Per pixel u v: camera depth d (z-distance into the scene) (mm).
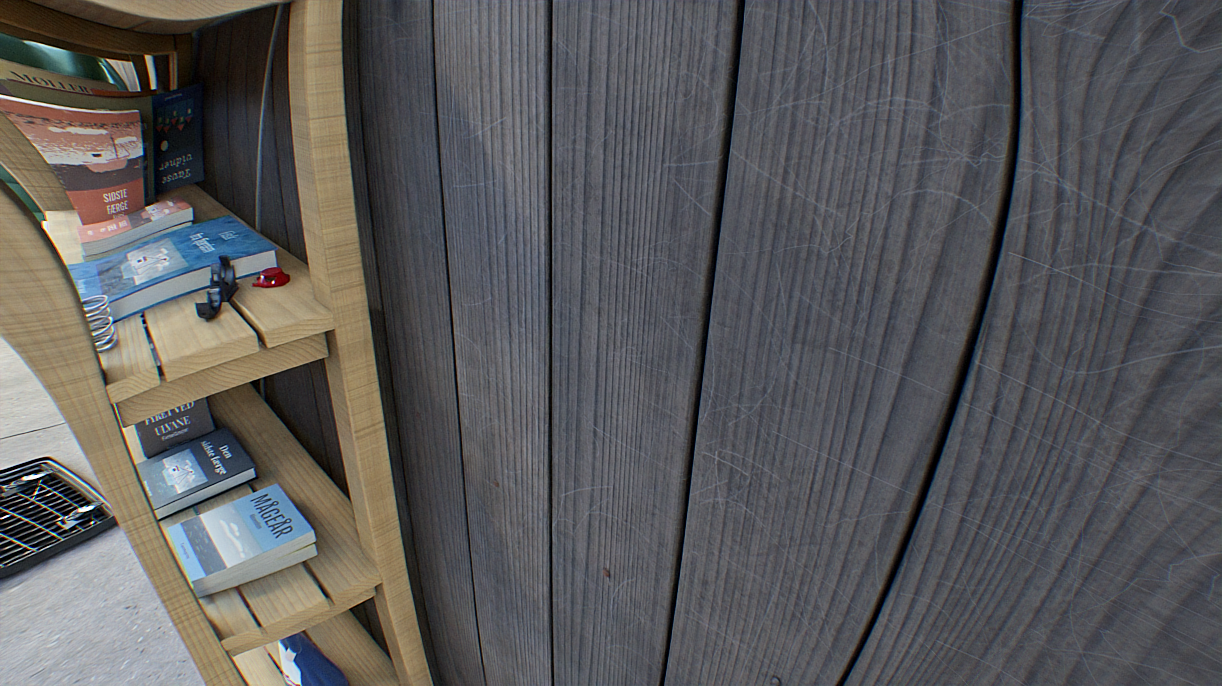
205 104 959
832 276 266
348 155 508
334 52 469
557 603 519
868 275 255
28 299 351
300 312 540
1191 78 157
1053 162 189
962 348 236
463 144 428
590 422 415
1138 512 191
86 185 707
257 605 603
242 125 788
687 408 348
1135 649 207
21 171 862
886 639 295
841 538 300
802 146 259
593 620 486
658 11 288
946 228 228
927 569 269
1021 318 215
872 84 231
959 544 255
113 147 715
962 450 245
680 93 293
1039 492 222
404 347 588
